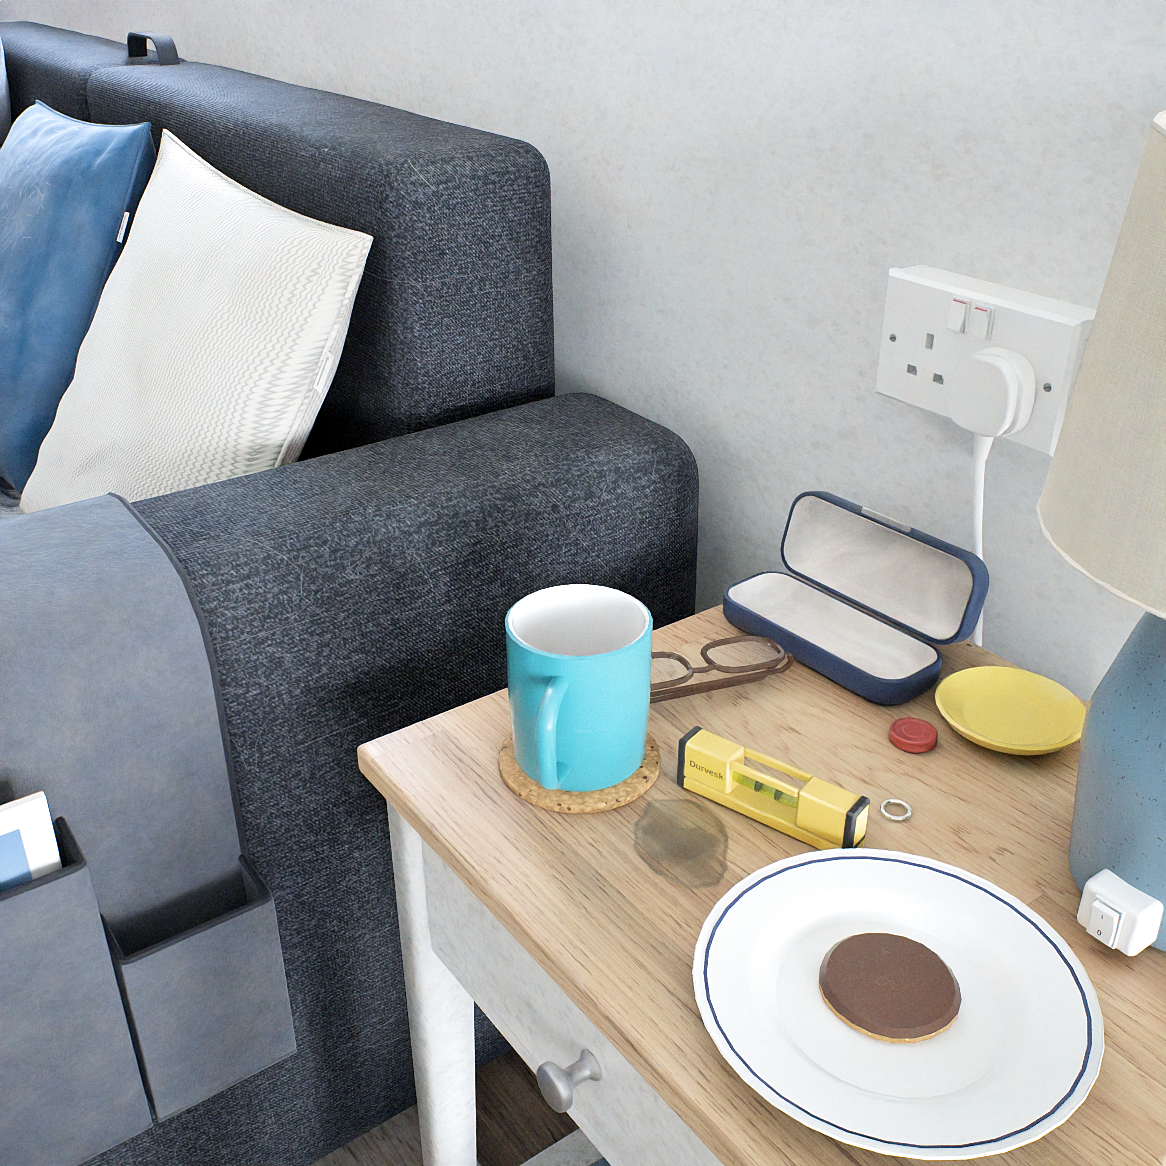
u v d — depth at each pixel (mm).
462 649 900
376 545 838
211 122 1200
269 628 799
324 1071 987
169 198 1171
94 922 736
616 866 652
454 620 885
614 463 945
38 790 734
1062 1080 513
